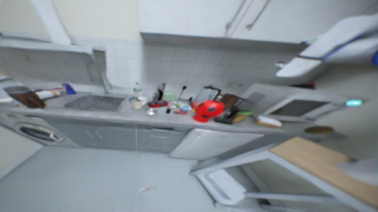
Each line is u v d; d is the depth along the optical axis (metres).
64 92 0.972
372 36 0.264
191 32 0.427
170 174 1.090
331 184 0.316
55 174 1.015
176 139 0.860
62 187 0.920
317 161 0.383
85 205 0.819
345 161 0.392
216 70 0.763
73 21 0.593
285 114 0.673
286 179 0.837
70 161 1.150
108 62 0.770
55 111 0.640
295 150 0.429
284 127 0.646
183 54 0.690
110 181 0.990
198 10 0.374
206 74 0.794
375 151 0.530
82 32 0.633
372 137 0.541
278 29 0.401
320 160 0.388
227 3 0.356
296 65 0.379
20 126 0.830
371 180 0.310
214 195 0.840
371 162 0.310
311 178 0.350
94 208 0.807
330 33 0.310
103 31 0.621
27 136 1.092
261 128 0.617
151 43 0.650
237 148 0.928
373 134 0.540
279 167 0.889
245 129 0.607
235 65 0.725
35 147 1.212
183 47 0.656
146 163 1.188
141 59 0.735
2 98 0.654
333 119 0.662
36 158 1.156
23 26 0.629
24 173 1.005
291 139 0.496
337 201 0.454
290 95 0.555
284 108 0.632
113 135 0.882
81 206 0.812
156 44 0.653
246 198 0.936
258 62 0.698
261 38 0.427
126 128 0.760
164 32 0.433
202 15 0.384
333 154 0.422
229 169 1.188
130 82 0.903
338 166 0.360
